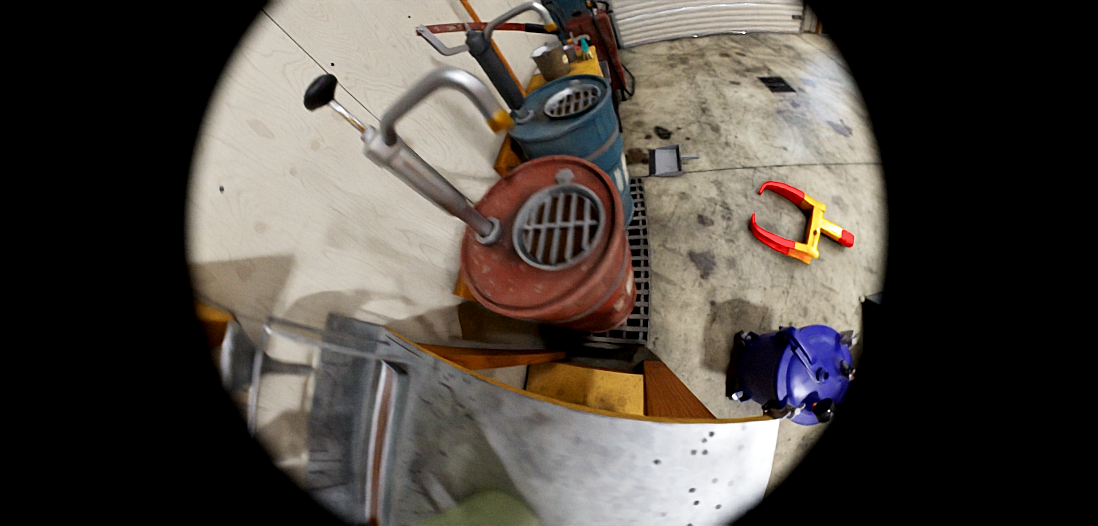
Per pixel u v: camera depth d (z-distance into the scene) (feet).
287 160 0.705
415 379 0.845
